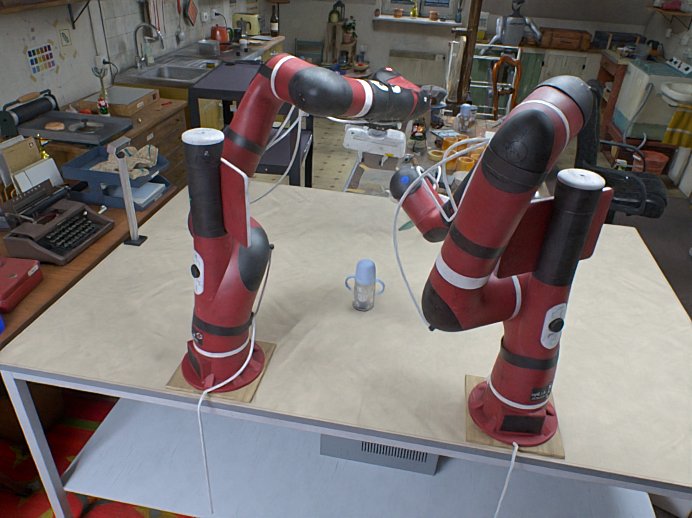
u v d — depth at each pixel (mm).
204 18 4618
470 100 3875
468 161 2695
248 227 1085
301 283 1743
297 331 1533
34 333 1467
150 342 1460
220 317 1233
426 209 1222
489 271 984
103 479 1719
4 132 2538
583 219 983
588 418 1307
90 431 2154
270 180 4410
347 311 1626
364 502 1697
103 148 2386
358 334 1535
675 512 1965
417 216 1235
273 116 1344
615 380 1427
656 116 4742
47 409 2117
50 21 2880
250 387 1322
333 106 1221
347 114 1288
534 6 6020
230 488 1715
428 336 1544
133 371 1363
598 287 1816
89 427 2171
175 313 1574
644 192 3031
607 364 1481
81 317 1536
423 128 2962
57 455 2051
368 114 1329
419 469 1790
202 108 3549
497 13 6203
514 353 1168
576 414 1316
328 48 6292
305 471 1783
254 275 1219
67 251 1891
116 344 1446
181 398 1306
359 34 6585
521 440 1212
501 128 833
